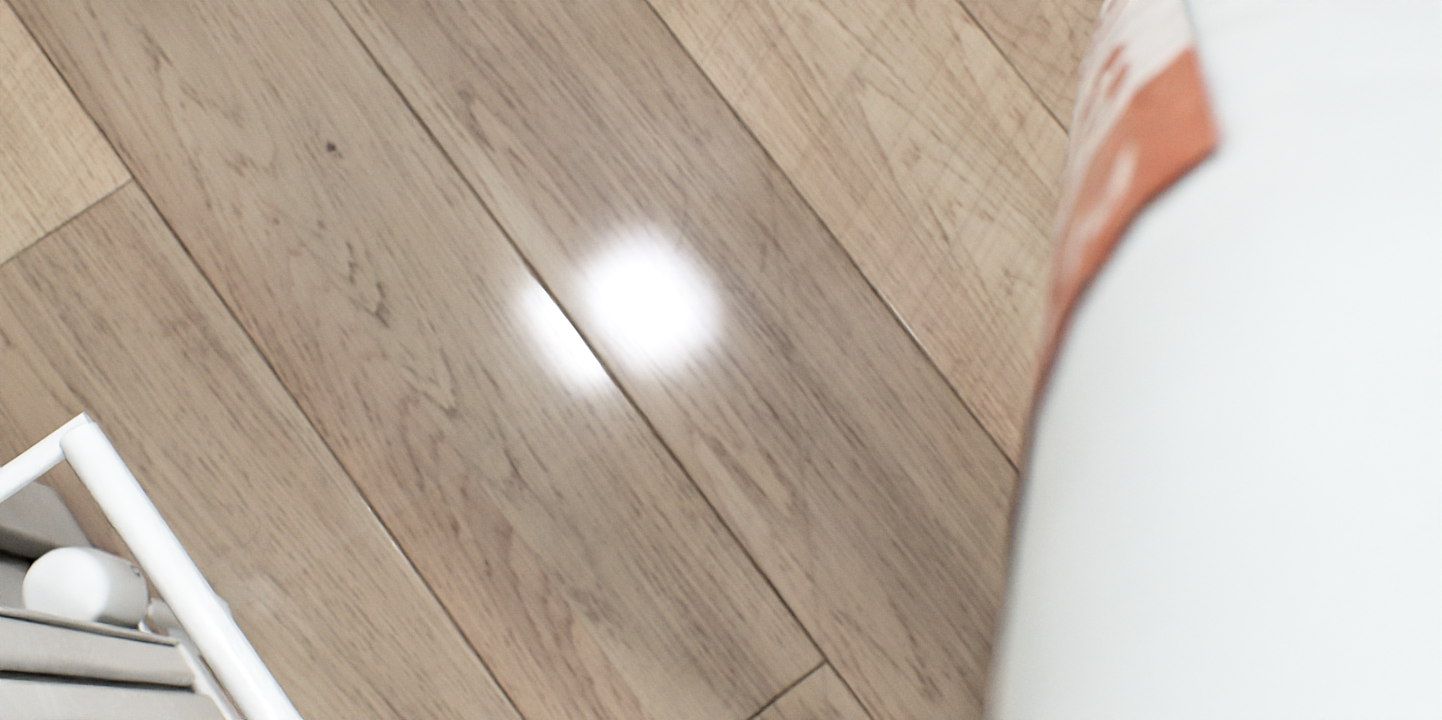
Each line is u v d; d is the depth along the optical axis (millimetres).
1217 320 52
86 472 464
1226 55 89
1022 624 57
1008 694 58
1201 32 100
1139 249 66
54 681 687
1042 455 66
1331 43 83
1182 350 53
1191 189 68
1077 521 53
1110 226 74
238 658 455
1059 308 79
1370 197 54
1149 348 55
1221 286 54
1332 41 83
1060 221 106
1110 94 108
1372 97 68
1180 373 52
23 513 996
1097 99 115
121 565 867
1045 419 71
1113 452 53
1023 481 90
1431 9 91
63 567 834
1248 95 77
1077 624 50
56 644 688
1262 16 96
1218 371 50
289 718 454
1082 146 110
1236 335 51
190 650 923
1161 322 56
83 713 658
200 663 924
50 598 830
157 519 465
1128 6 136
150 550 460
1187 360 52
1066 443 59
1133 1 136
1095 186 88
